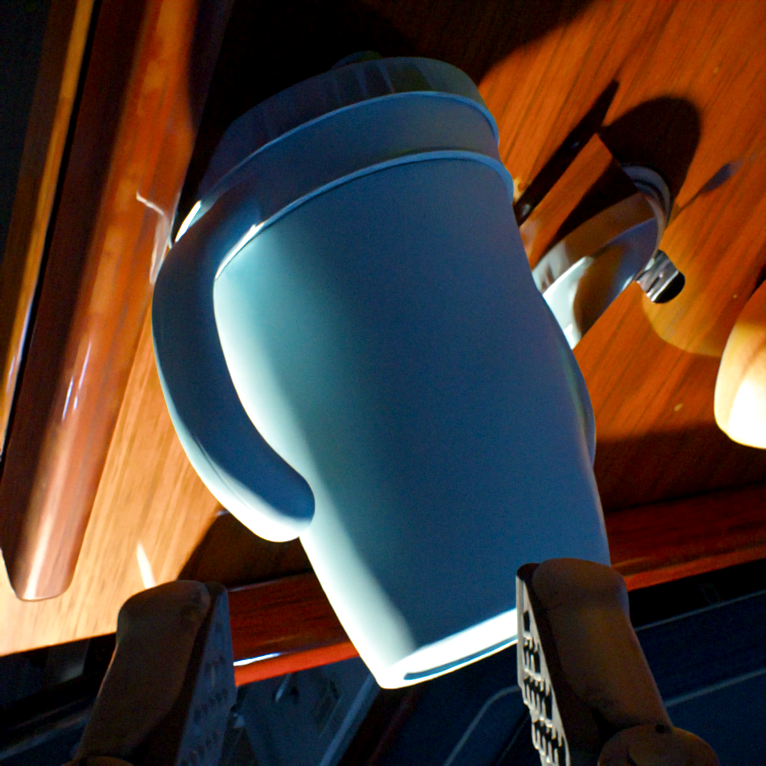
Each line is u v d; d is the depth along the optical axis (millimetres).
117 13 252
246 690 1889
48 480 318
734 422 463
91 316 285
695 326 469
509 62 331
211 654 151
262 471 240
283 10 288
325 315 264
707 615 1531
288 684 1774
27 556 337
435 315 262
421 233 267
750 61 376
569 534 259
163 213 272
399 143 271
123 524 396
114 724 134
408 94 275
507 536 253
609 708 131
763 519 574
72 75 276
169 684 140
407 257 265
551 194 364
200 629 151
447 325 262
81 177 277
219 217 265
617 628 146
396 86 274
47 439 312
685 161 396
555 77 343
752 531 566
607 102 360
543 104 348
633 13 339
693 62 364
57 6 277
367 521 258
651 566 531
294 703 1757
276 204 269
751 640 1524
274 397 273
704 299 459
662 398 497
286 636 440
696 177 404
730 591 1701
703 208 418
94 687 1435
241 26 286
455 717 1511
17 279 316
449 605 252
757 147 408
